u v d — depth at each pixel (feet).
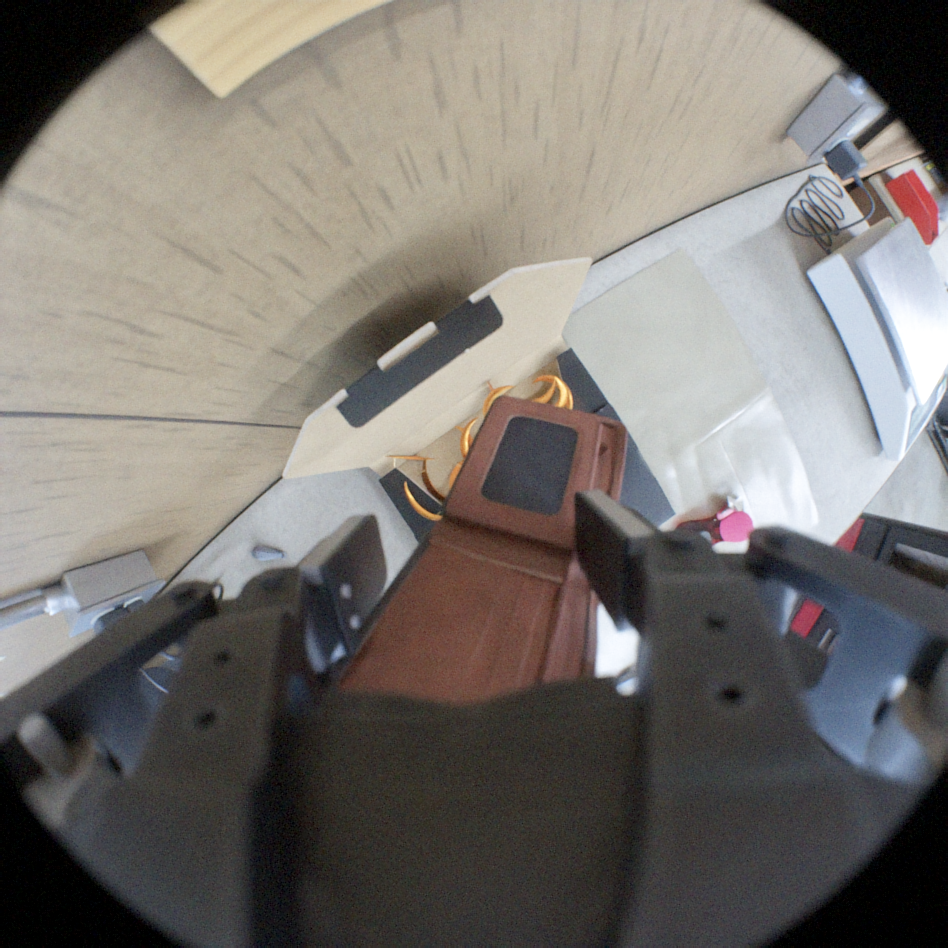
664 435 1.181
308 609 0.189
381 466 1.249
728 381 1.134
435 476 1.268
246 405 0.727
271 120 0.214
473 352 0.749
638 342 1.164
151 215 0.217
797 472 1.123
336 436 0.692
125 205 0.182
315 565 0.212
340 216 0.417
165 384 0.466
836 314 0.961
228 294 0.413
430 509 1.213
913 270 0.612
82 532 0.559
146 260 0.260
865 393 1.003
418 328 0.950
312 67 0.178
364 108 0.261
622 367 1.178
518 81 0.300
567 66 0.287
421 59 0.222
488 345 0.768
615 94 0.366
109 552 0.748
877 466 1.057
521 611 0.280
